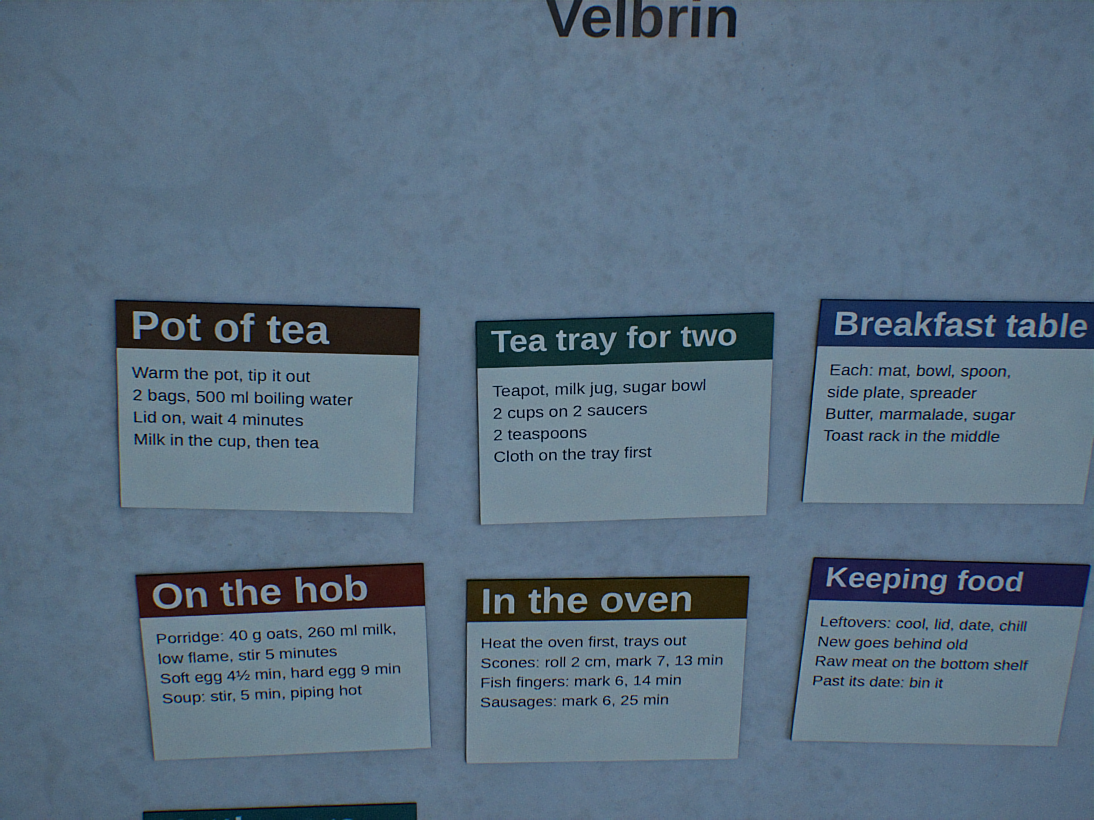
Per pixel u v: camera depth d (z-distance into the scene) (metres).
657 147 0.846
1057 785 0.980
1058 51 0.840
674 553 0.920
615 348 0.878
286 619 0.920
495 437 0.891
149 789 0.952
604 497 0.906
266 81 0.827
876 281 0.875
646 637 0.934
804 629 0.939
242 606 0.917
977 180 0.860
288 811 0.960
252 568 0.911
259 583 0.913
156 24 0.815
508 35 0.825
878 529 0.921
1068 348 0.890
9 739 0.938
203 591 0.913
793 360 0.887
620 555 0.919
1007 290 0.880
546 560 0.918
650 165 0.849
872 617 0.937
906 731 0.961
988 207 0.865
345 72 0.827
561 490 0.903
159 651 0.923
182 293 0.859
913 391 0.894
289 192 0.845
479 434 0.890
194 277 0.857
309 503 0.899
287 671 0.931
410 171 0.844
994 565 0.930
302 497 0.897
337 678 0.934
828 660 0.944
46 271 0.852
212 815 0.958
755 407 0.893
